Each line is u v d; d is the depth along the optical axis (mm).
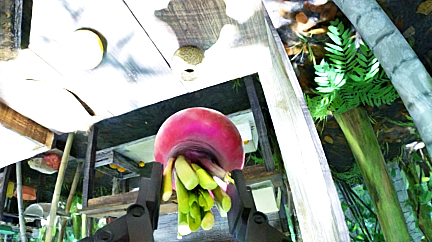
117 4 341
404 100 716
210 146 189
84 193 1798
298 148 528
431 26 1038
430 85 636
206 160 184
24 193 2493
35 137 571
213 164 177
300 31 1348
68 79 464
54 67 433
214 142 190
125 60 449
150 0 345
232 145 195
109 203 1699
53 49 389
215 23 403
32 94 459
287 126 560
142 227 118
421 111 639
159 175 154
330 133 2312
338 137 2307
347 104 1596
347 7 923
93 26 367
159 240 2019
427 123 619
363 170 1606
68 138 2062
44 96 473
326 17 1191
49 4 312
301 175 503
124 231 119
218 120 199
